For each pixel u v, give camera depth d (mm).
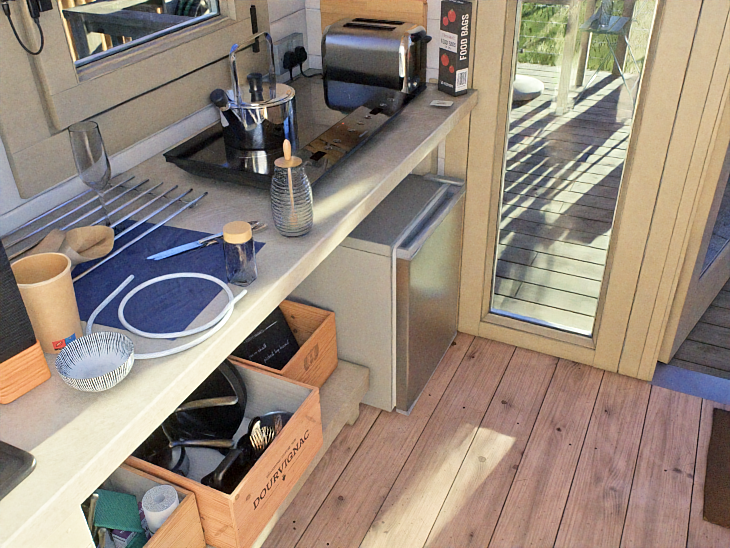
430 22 2026
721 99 1779
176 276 1227
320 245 1328
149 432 972
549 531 1820
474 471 1992
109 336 1033
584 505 1886
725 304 2636
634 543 1786
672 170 1918
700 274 2335
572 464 2005
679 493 1913
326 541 1812
